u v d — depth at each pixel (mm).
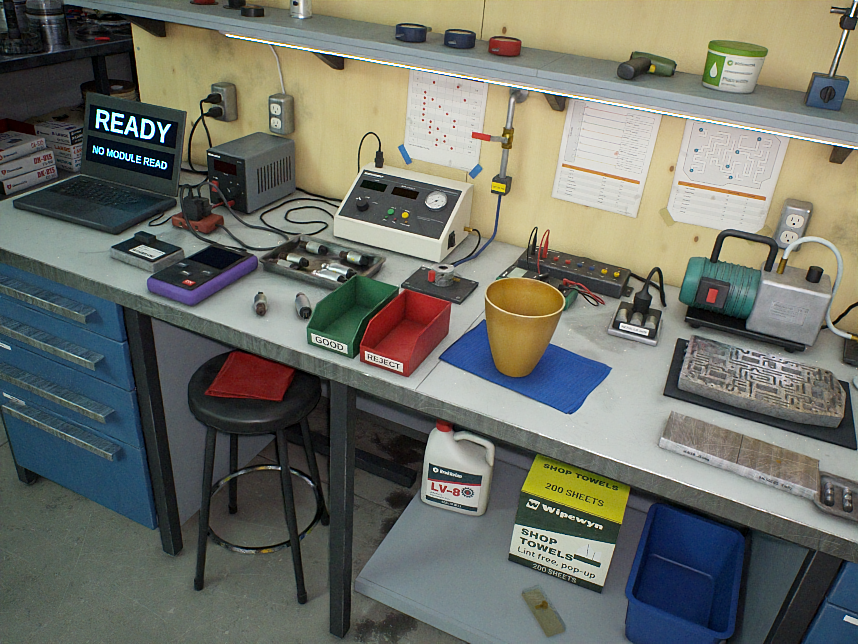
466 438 1954
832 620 1182
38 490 2229
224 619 1892
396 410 2336
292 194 2122
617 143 1701
